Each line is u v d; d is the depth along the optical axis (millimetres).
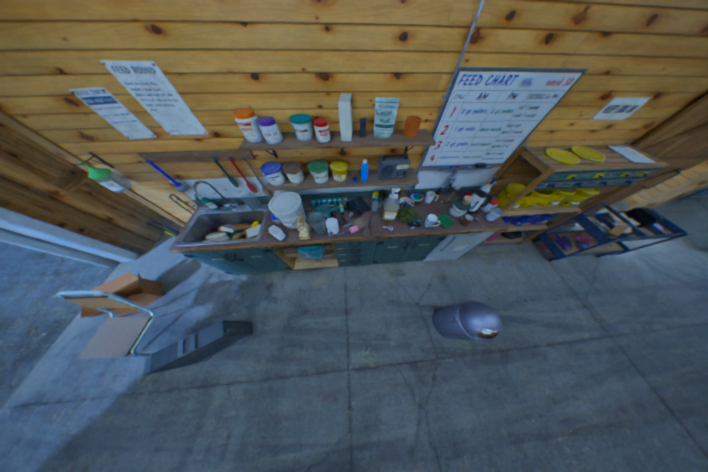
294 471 1247
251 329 1765
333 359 1653
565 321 1880
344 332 1791
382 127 1045
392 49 842
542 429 1387
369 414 1431
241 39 771
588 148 1373
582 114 1212
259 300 1972
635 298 2041
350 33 784
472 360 1661
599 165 1245
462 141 1309
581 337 1788
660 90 1111
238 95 949
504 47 869
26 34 701
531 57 912
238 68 854
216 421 1393
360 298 2003
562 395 1513
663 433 1374
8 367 1569
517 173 1683
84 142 1090
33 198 1496
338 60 861
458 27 798
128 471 1232
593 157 1292
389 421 1407
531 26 811
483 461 1285
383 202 1690
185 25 722
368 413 1434
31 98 878
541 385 1553
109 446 1301
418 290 2069
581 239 2249
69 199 1669
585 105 1158
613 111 1207
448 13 756
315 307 1936
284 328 1805
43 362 1597
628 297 2048
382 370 1607
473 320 1273
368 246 1663
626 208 2794
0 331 1740
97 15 679
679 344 1755
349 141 1074
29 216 1526
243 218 1713
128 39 740
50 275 2107
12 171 1386
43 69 793
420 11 744
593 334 1806
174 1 668
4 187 1368
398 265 2265
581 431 1381
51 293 1978
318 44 806
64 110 935
